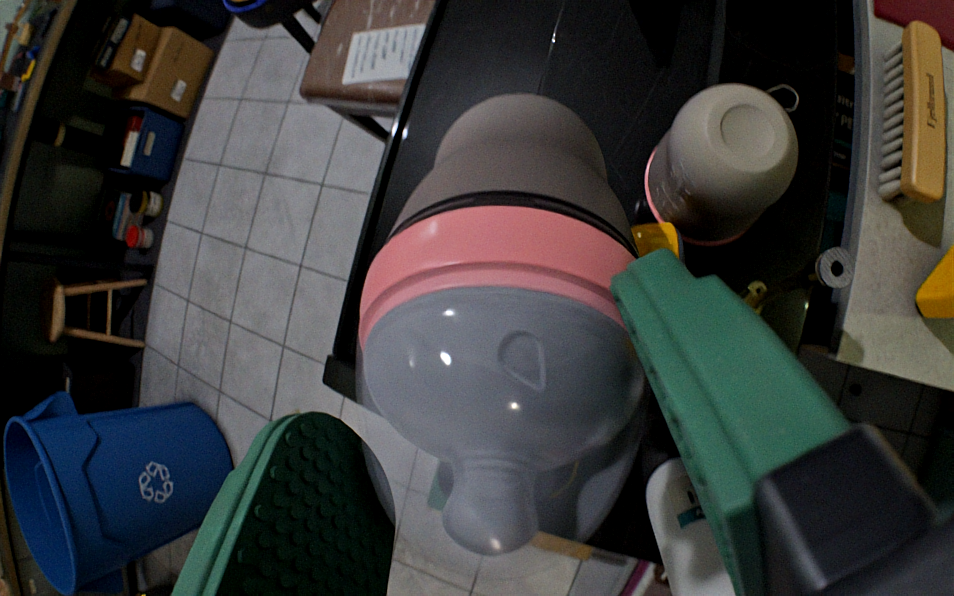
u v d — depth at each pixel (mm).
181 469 1279
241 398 1538
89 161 1654
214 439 1493
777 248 297
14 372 1400
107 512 937
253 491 62
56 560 918
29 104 951
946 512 761
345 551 73
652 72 328
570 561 1200
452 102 527
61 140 1308
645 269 60
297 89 1565
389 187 549
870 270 265
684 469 277
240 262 1574
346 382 510
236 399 1545
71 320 1582
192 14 1519
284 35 1616
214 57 1723
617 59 336
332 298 1452
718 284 50
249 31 1680
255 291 1545
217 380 1577
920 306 242
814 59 294
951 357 240
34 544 895
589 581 1180
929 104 212
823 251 713
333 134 1500
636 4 335
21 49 1053
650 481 300
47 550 922
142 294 1737
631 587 960
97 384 1525
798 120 297
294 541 63
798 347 289
